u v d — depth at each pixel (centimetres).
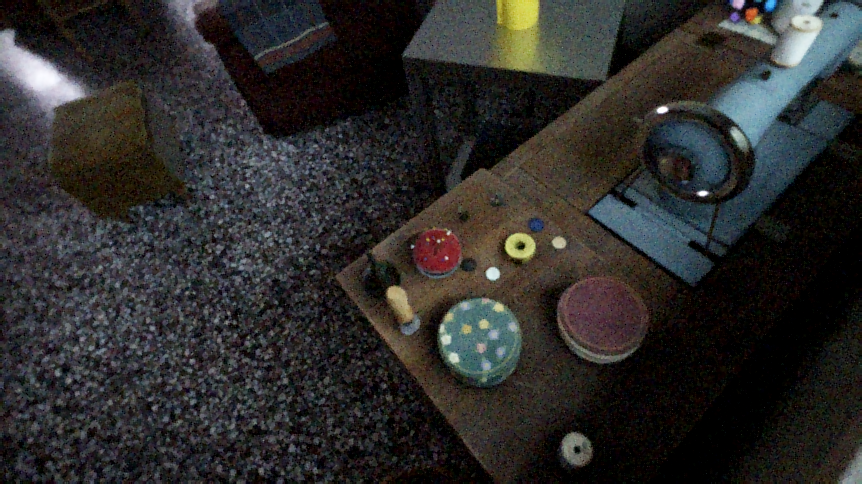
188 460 126.1
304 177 184.8
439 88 208.2
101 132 158.8
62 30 241.1
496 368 49.4
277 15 153.1
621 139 75.6
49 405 140.4
